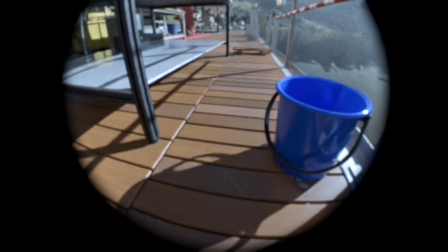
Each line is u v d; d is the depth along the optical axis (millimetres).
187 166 470
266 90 1046
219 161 491
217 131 636
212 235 286
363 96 366
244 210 343
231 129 649
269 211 338
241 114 759
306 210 329
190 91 1024
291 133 389
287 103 382
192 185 408
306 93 533
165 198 365
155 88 1071
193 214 331
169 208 341
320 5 665
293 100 344
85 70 722
